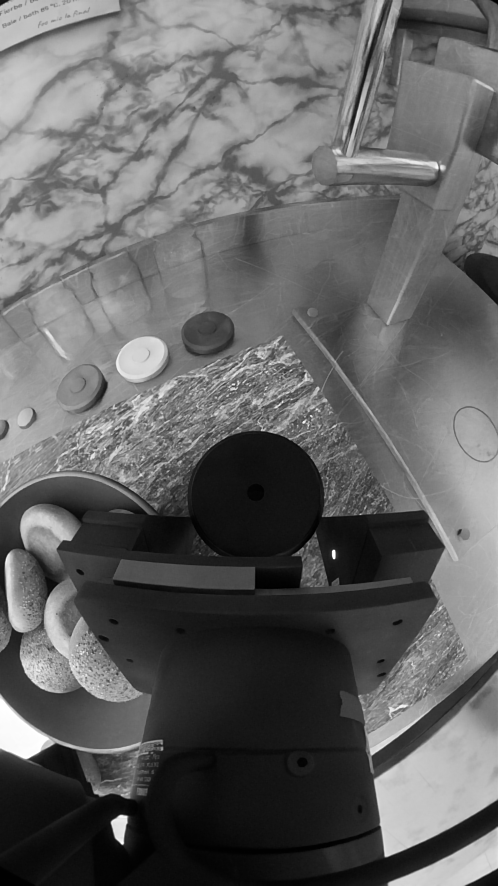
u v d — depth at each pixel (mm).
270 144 328
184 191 355
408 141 147
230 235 434
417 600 64
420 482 278
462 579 243
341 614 65
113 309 407
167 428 320
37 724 136
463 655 208
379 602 66
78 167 252
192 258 444
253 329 377
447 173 140
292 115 289
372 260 447
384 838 118
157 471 300
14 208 249
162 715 50
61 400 330
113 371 357
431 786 150
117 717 161
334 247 462
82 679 138
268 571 80
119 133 238
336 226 493
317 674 57
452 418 307
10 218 256
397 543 89
